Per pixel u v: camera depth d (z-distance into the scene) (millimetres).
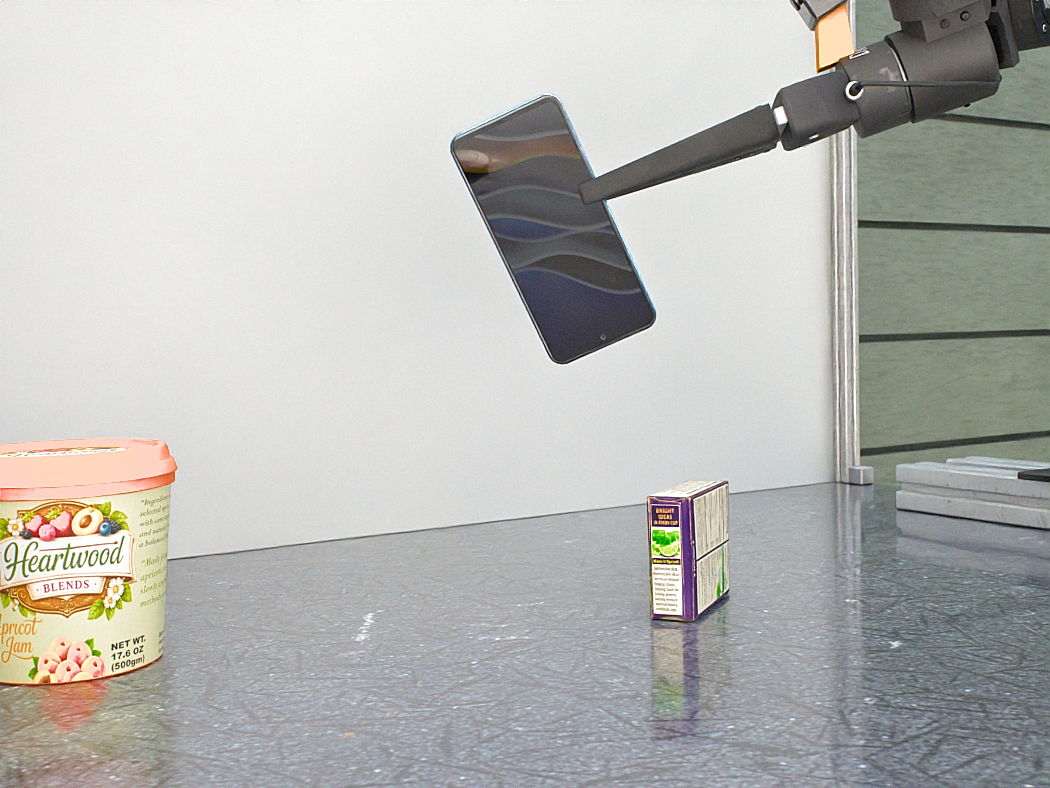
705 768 491
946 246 1977
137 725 561
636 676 621
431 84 1078
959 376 2003
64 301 924
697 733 533
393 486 1071
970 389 2018
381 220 1057
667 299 1221
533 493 1146
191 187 971
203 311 979
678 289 1228
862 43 1865
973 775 477
